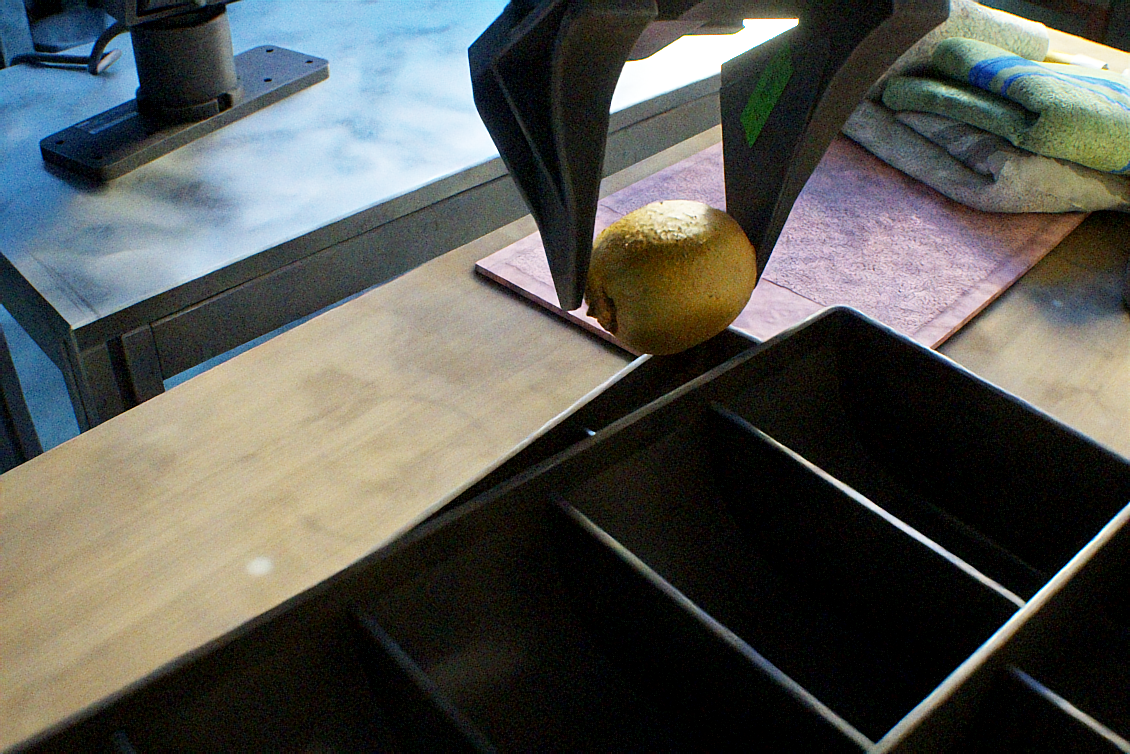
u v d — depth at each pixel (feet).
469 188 2.183
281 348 1.593
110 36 2.163
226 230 1.941
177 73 2.190
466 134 2.266
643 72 2.554
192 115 2.237
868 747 0.696
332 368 1.557
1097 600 0.907
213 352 1.926
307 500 1.343
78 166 2.099
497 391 1.522
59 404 5.922
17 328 6.498
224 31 2.221
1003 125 1.849
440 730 0.739
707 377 0.974
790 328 1.035
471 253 1.812
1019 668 0.818
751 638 0.942
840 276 1.747
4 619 1.175
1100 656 0.919
